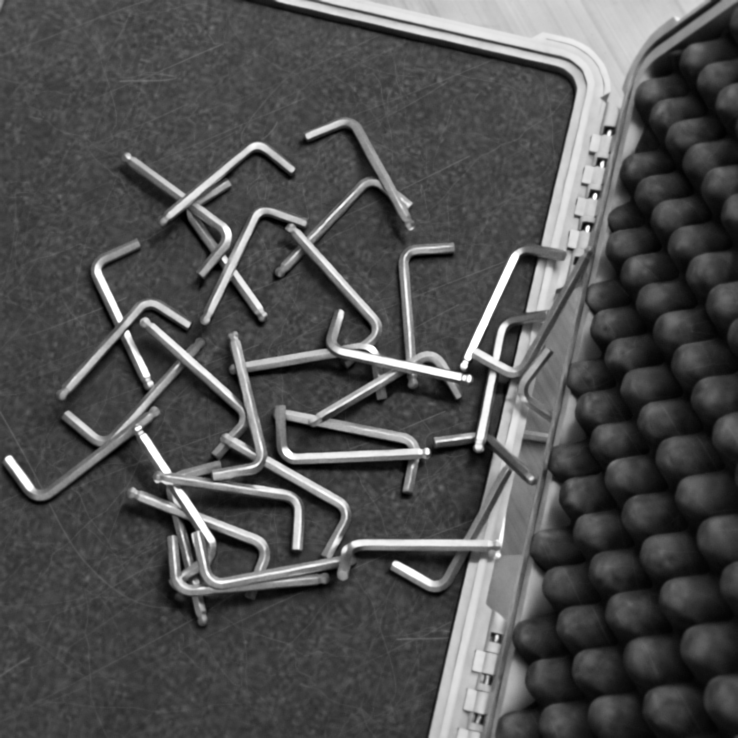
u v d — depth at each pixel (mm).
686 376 858
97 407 1013
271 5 1098
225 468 977
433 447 1005
